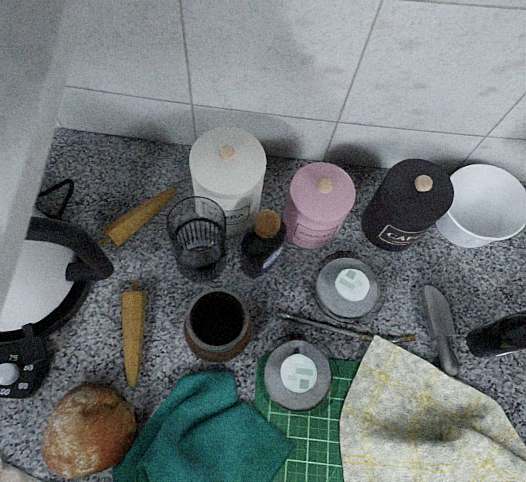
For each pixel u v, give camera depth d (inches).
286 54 22.78
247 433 24.78
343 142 28.78
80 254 20.87
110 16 21.89
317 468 24.56
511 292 28.53
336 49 22.26
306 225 25.73
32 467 23.95
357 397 25.66
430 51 22.00
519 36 21.05
